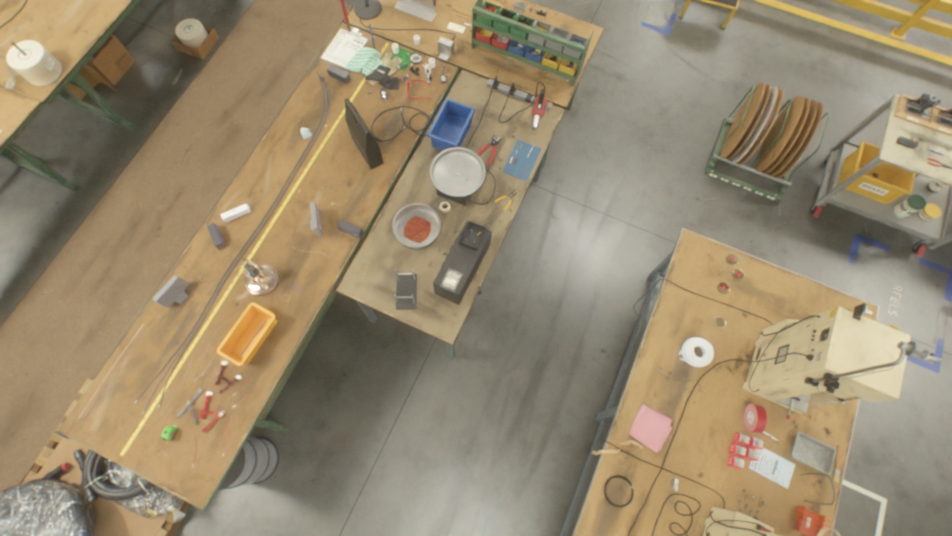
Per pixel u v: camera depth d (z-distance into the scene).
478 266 3.182
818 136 4.569
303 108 3.584
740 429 3.028
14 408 3.766
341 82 3.657
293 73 4.742
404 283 3.169
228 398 2.946
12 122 3.527
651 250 4.207
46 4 3.874
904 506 3.604
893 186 3.893
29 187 4.348
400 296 3.019
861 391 2.451
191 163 4.430
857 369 2.398
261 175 3.412
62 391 3.806
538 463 3.672
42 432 3.713
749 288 3.309
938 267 4.177
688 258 3.373
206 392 2.956
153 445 2.862
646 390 3.096
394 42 3.797
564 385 3.850
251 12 4.967
